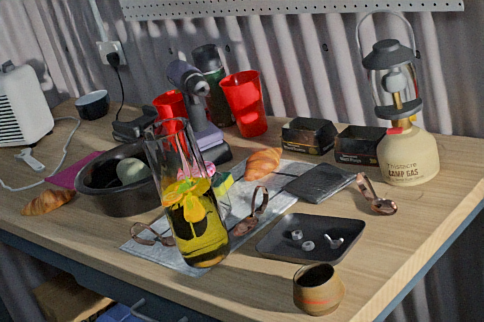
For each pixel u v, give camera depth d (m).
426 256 1.087
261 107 1.607
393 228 1.139
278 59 1.640
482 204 1.336
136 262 1.266
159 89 2.015
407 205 1.189
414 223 1.134
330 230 1.180
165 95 1.654
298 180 1.328
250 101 1.582
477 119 1.324
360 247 1.117
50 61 2.307
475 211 1.318
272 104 1.707
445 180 1.226
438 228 1.104
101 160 1.555
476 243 1.494
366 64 1.181
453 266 1.576
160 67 1.956
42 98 2.012
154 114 1.825
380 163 1.263
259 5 1.537
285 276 1.103
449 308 1.638
